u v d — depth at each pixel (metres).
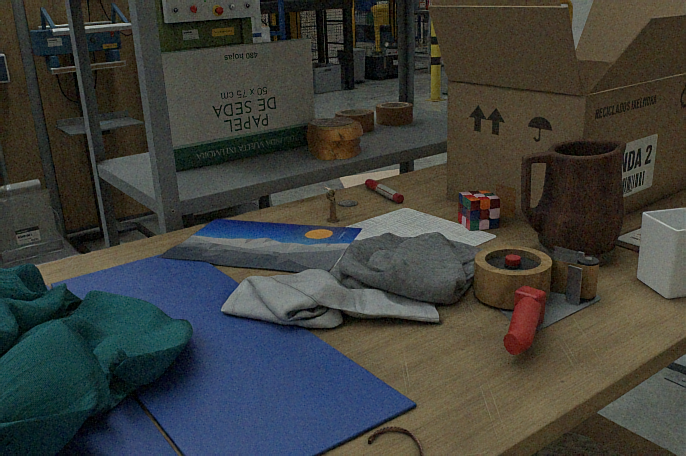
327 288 0.866
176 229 1.274
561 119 1.095
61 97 3.595
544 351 0.793
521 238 1.137
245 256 1.110
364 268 0.955
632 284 0.952
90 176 3.747
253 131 1.554
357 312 0.865
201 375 0.766
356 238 1.166
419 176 1.519
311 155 1.558
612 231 0.985
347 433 0.656
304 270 1.045
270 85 1.549
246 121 1.537
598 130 1.095
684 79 1.238
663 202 1.283
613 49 1.425
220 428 0.672
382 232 1.188
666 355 0.789
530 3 1.420
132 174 1.465
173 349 0.726
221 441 0.652
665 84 1.197
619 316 0.865
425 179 1.494
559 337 0.822
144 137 3.929
